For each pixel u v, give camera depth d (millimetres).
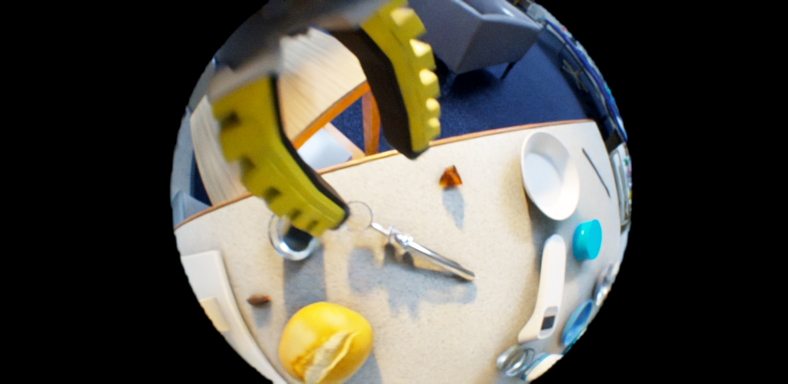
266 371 126
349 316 162
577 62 2103
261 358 137
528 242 233
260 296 175
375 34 52
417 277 210
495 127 1347
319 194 77
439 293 208
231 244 189
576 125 305
